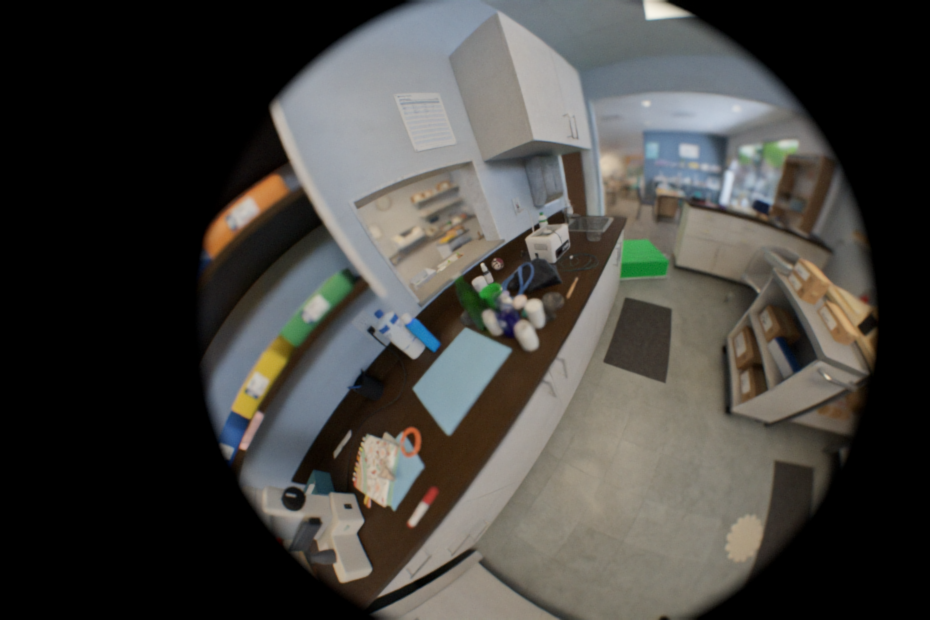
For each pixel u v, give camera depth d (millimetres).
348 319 392
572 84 474
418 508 193
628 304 1649
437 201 3020
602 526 512
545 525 579
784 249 610
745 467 387
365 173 288
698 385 910
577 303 565
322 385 314
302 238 202
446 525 246
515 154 676
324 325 193
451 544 278
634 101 1408
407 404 418
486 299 539
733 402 624
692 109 1124
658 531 386
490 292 602
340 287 215
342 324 375
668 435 775
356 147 219
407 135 326
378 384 459
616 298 1763
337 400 362
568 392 908
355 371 430
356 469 240
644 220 3407
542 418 636
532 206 1050
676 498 487
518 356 470
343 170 226
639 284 1835
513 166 792
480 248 889
